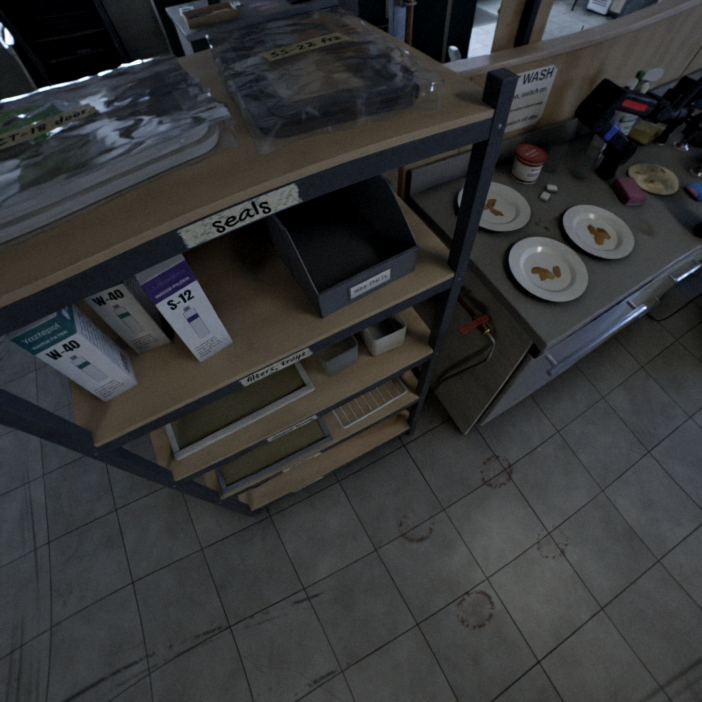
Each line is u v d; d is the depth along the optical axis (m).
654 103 0.994
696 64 1.415
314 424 1.272
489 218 1.112
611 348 1.881
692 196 1.161
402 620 1.313
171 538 1.495
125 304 0.575
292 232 0.820
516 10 0.957
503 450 1.646
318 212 0.849
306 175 0.412
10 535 1.507
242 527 1.520
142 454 1.693
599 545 1.403
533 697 1.172
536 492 1.538
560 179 1.217
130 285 0.570
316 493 1.590
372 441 1.582
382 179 0.684
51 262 0.350
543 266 1.010
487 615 1.304
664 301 2.022
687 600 1.294
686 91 1.004
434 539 1.469
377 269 0.676
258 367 0.665
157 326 0.646
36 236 0.373
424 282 0.742
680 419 1.656
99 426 0.610
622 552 1.383
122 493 1.596
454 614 1.314
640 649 1.227
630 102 0.964
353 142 0.425
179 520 1.535
